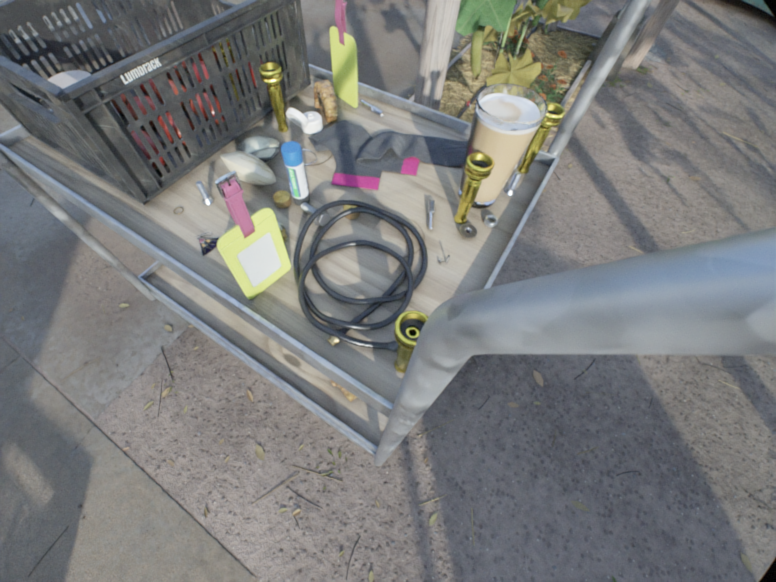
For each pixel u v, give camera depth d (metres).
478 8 1.121
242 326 0.867
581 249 1.256
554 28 2.033
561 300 0.081
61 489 0.849
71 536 0.801
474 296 0.110
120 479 0.862
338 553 0.787
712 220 1.336
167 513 0.825
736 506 0.841
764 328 0.054
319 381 0.797
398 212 0.508
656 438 0.921
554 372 1.013
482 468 0.880
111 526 0.811
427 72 0.897
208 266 0.455
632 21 0.396
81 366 1.012
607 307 0.072
